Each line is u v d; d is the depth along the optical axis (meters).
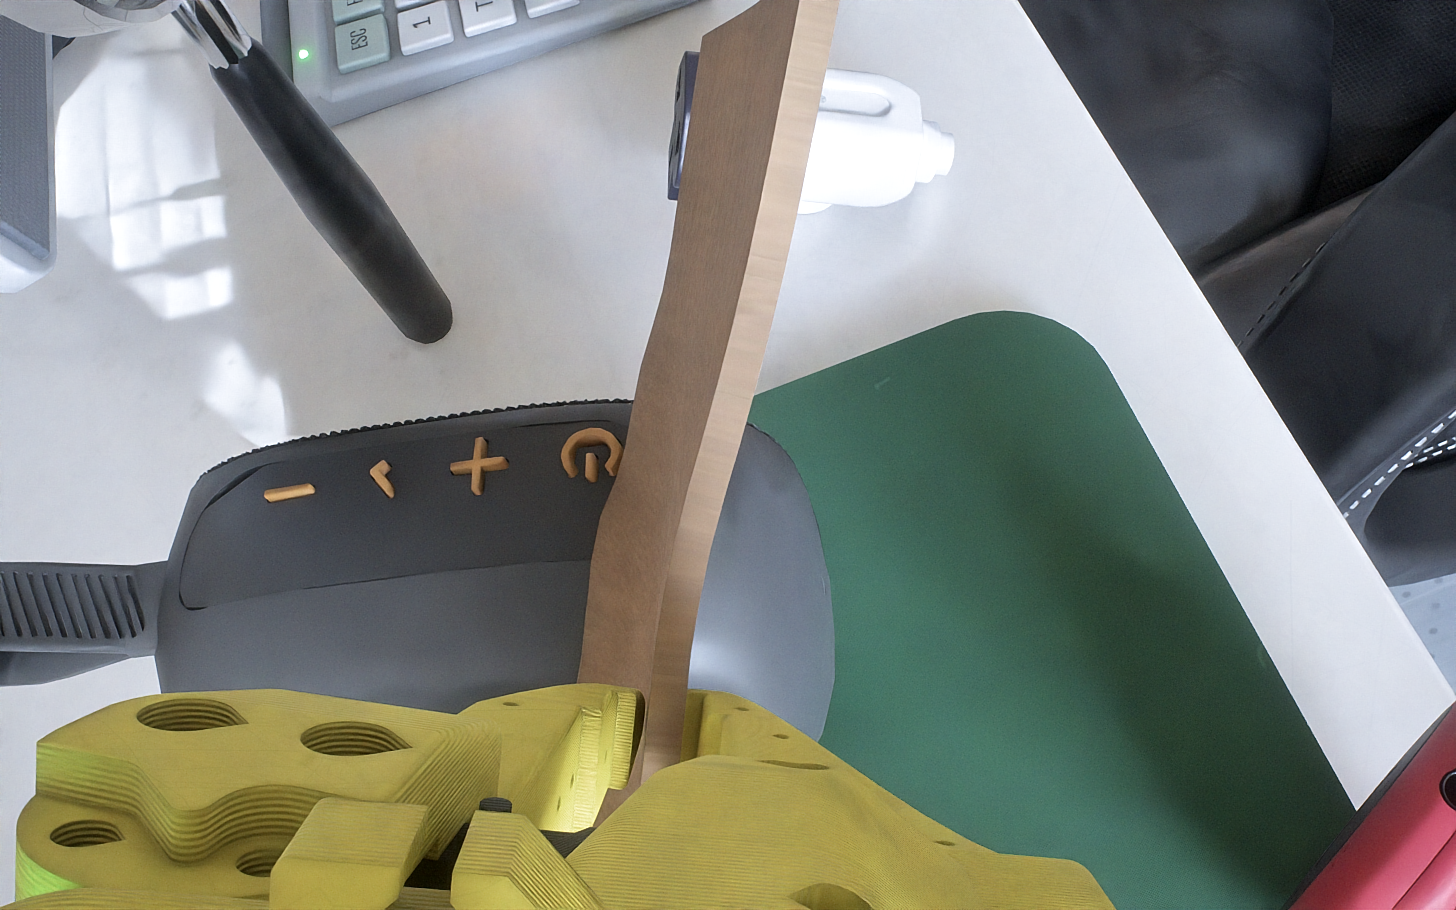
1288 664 0.243
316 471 0.197
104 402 0.345
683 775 0.073
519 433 0.192
